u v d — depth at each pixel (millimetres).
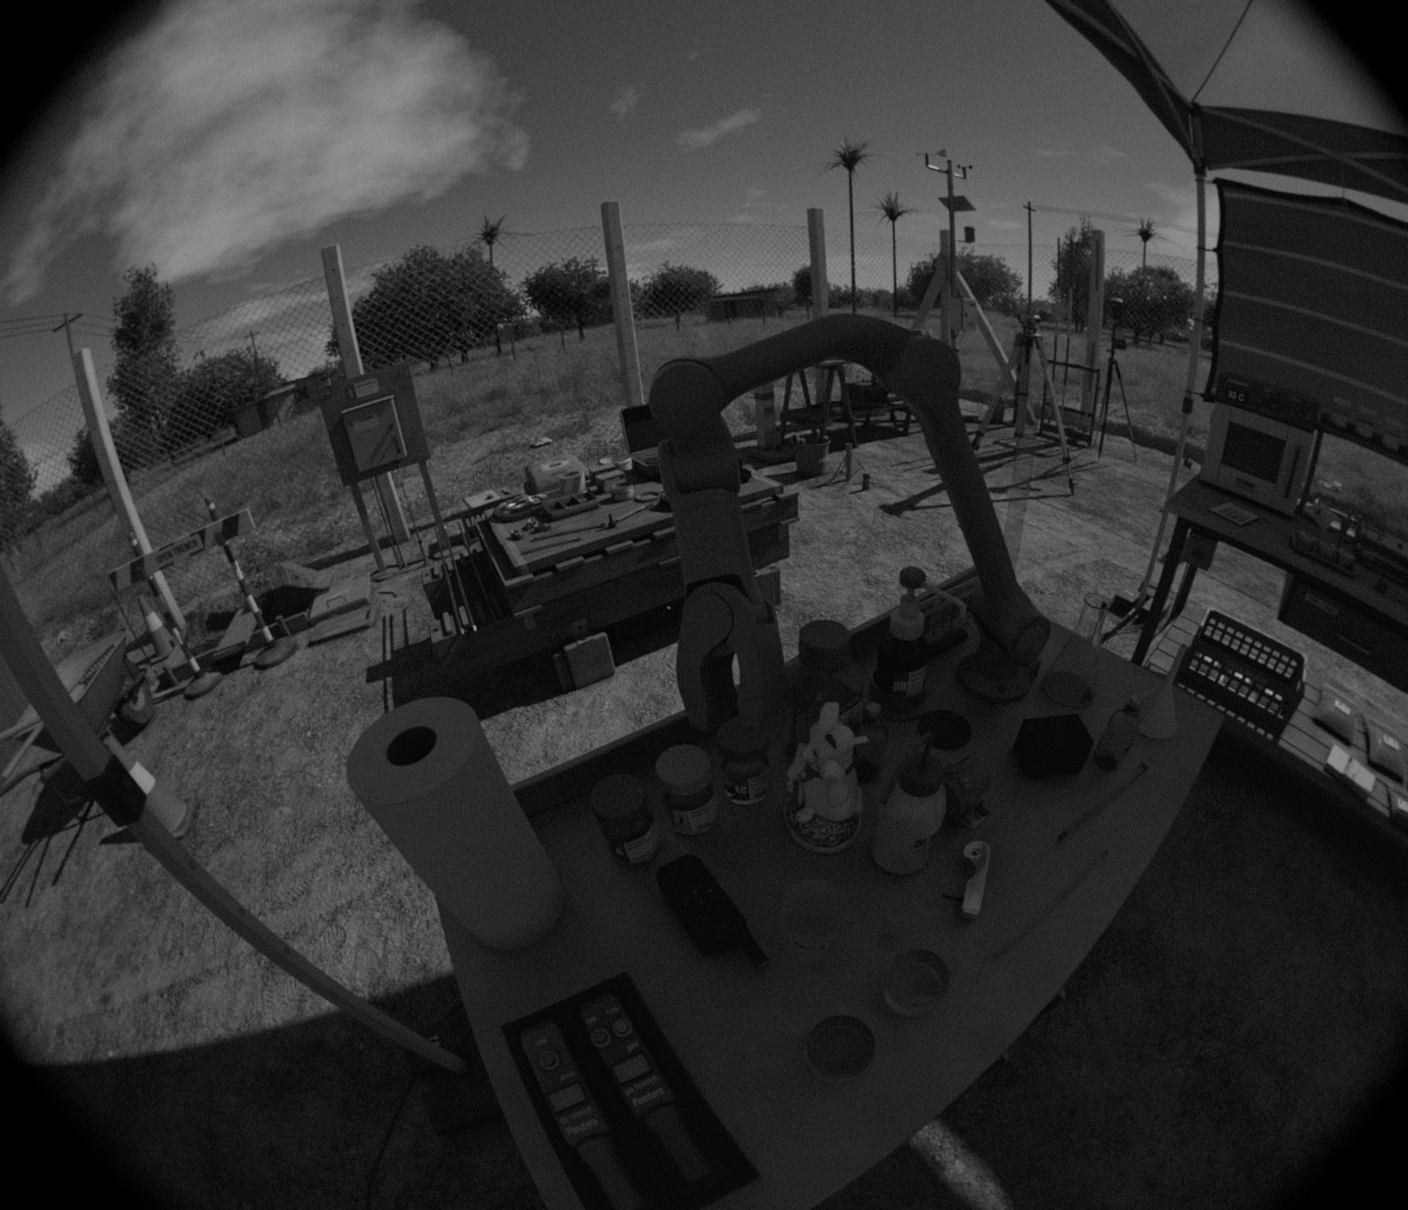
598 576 1818
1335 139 500
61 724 235
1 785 1163
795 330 438
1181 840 1066
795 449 3796
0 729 1298
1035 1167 516
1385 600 620
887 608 2266
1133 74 691
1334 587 766
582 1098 271
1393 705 1105
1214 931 808
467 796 329
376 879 1232
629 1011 354
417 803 300
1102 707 600
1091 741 495
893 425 5150
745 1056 323
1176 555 1189
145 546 2372
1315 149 584
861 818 521
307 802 1468
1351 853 760
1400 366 660
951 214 4278
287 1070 685
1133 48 658
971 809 470
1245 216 973
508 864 371
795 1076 304
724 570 464
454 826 324
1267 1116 353
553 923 432
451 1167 591
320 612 2572
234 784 1509
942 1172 565
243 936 411
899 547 2760
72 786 1327
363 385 2521
